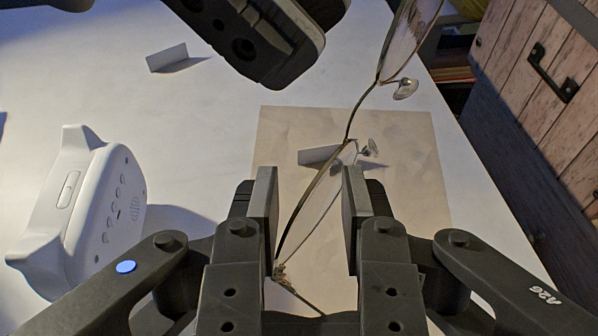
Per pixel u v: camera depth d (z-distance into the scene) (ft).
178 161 1.532
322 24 0.408
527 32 1.827
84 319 0.281
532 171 2.049
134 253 0.344
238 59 0.340
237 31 0.321
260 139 1.598
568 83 1.645
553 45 1.701
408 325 0.251
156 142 1.584
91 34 1.968
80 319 0.281
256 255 0.340
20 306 1.212
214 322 0.256
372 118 1.671
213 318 0.258
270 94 1.746
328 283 1.264
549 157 1.838
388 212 0.425
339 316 0.289
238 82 1.786
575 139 1.680
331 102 1.723
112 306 0.293
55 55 1.875
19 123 1.631
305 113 1.682
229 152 1.560
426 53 2.731
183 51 1.838
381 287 0.281
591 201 1.660
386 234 0.363
